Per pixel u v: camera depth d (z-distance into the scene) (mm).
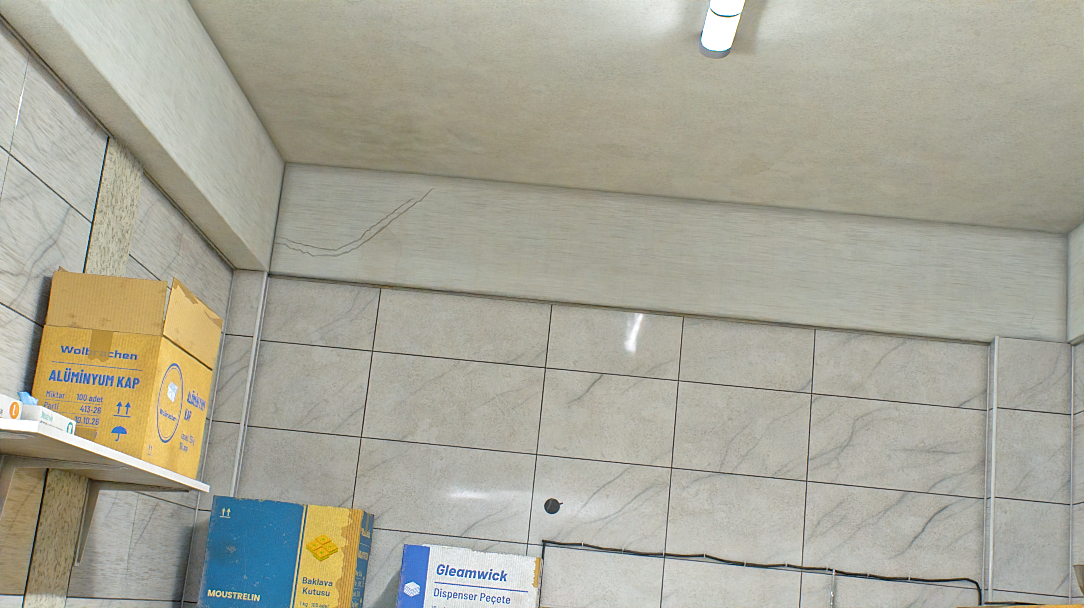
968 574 4381
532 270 4576
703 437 4491
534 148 4278
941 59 3337
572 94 3804
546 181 4592
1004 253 4572
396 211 4629
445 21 3412
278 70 3849
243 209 4183
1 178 2736
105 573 3585
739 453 4478
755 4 3147
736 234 4598
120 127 3253
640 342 4567
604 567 4398
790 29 3258
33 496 3054
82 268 3220
